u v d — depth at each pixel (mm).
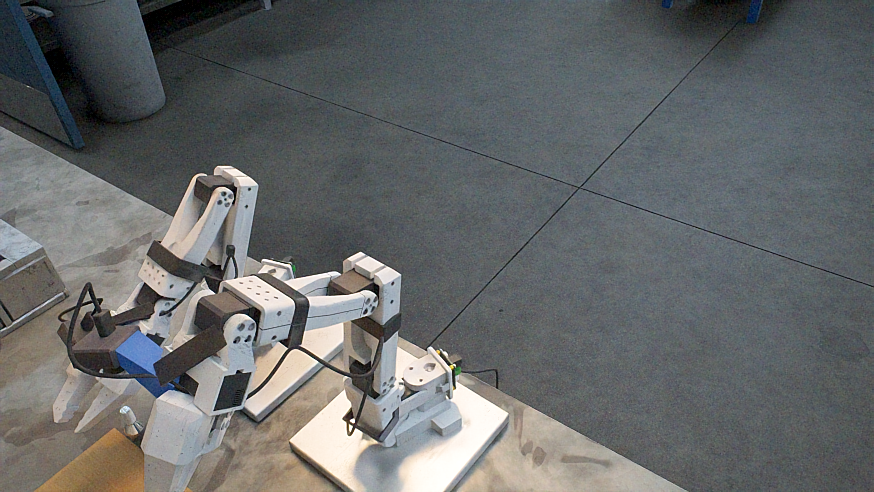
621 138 2905
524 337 2065
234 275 779
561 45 3647
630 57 3494
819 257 2276
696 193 2580
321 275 594
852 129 2865
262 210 2631
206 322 481
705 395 1873
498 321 2121
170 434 469
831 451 1728
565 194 2616
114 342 484
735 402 1851
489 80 3378
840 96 3079
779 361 1951
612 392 1894
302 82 3459
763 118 2970
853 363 1935
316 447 762
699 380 1912
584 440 771
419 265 2341
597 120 3030
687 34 3669
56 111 2914
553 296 2194
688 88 3211
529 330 2086
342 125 3106
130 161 2950
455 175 2752
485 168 2781
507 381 1940
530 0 4160
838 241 2333
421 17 4041
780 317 2079
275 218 2588
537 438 776
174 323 946
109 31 2950
